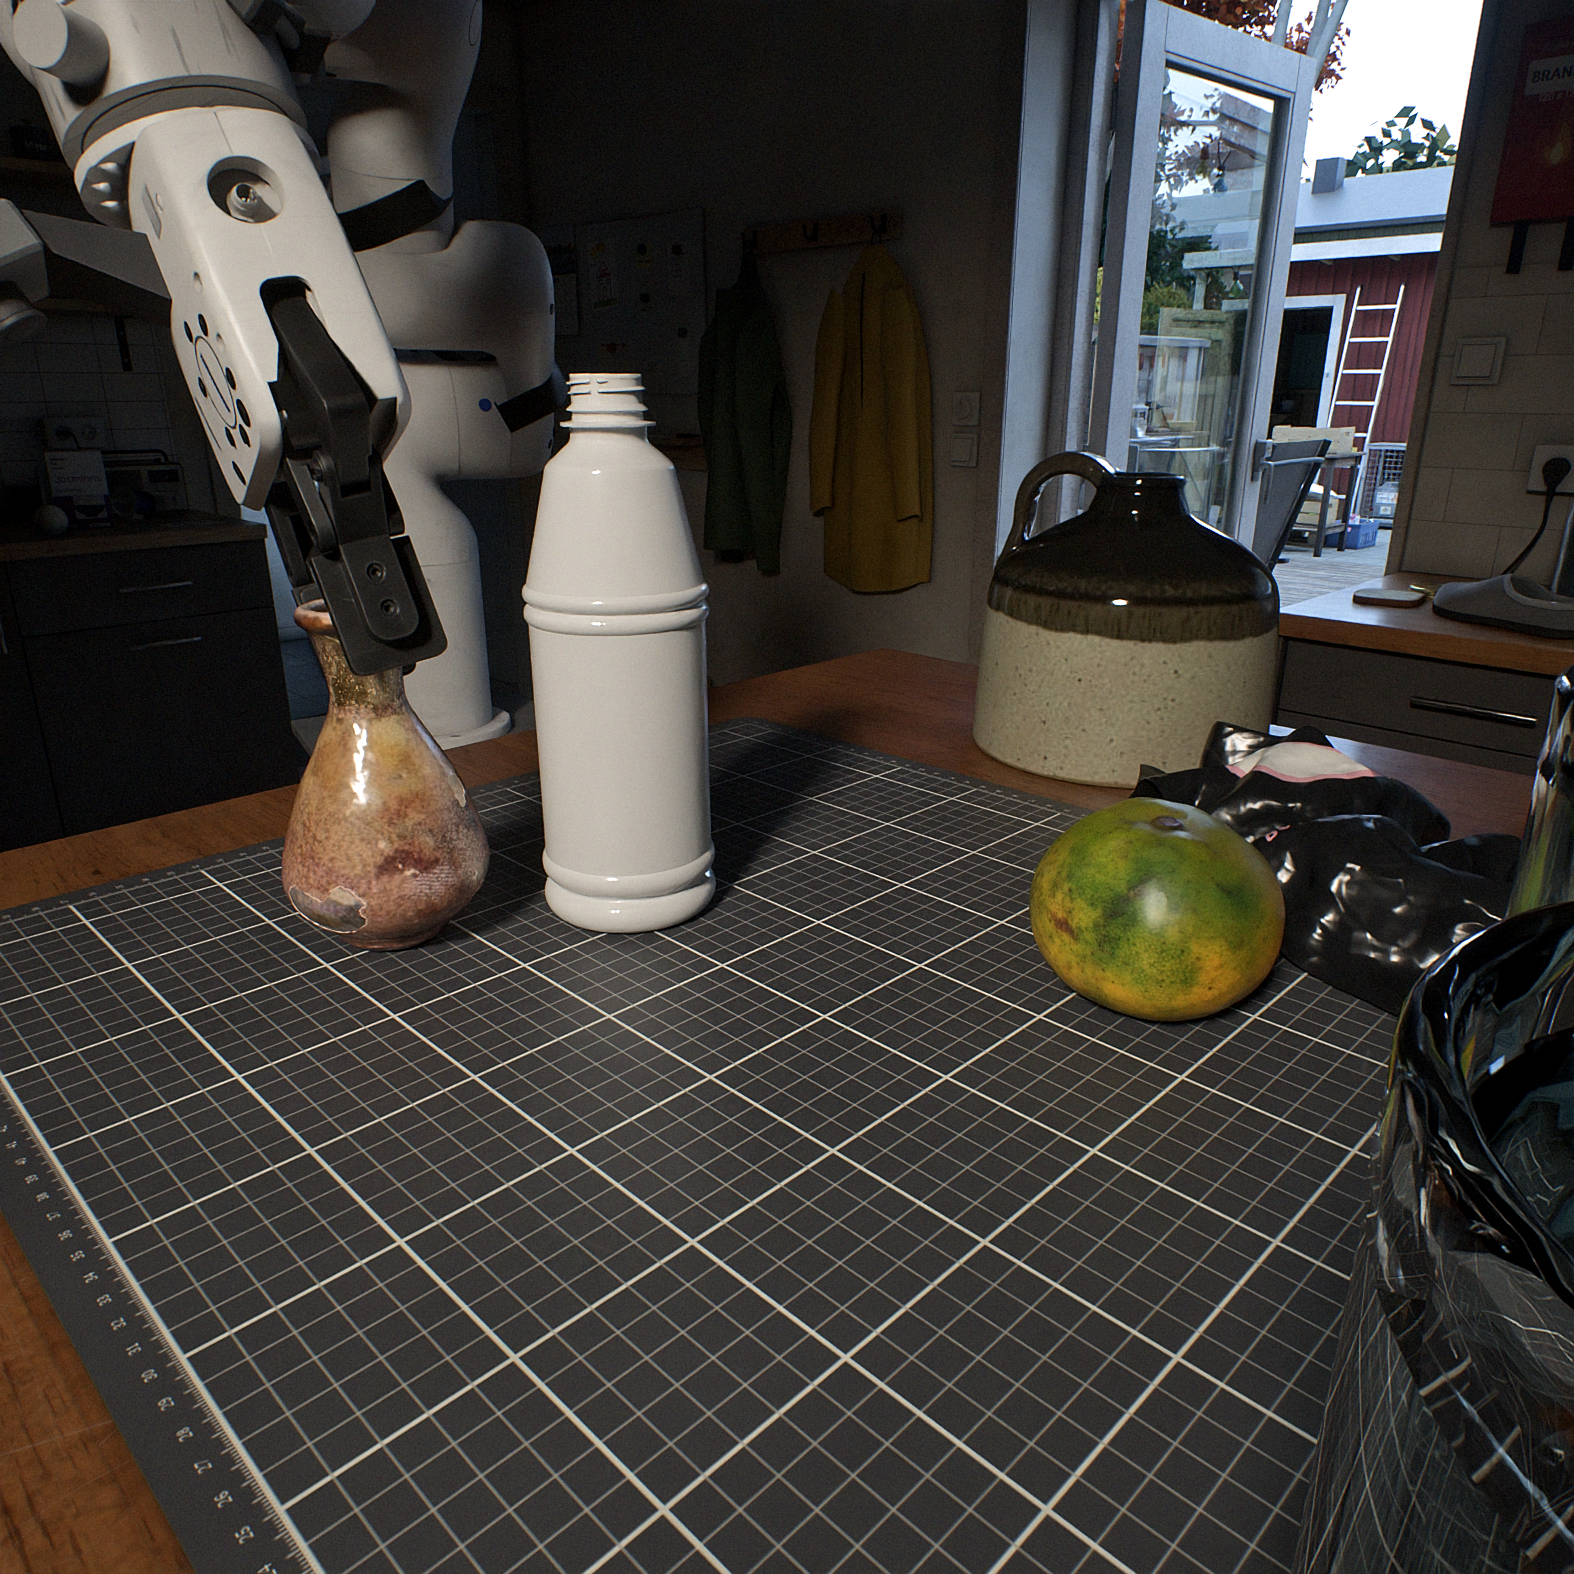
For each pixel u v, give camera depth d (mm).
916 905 462
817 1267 272
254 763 3199
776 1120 327
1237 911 350
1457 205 2093
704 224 3433
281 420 347
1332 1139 319
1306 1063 354
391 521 369
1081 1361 246
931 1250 278
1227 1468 222
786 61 3084
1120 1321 257
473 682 1007
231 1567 203
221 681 3085
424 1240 281
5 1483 221
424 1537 208
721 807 568
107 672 2885
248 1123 325
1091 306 2936
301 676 5230
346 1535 209
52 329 3113
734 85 3229
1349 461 8910
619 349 3818
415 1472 221
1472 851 440
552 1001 389
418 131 794
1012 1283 267
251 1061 355
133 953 422
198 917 450
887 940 432
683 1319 257
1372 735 1865
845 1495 216
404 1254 276
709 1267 272
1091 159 2769
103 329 3196
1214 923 347
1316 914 412
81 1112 330
